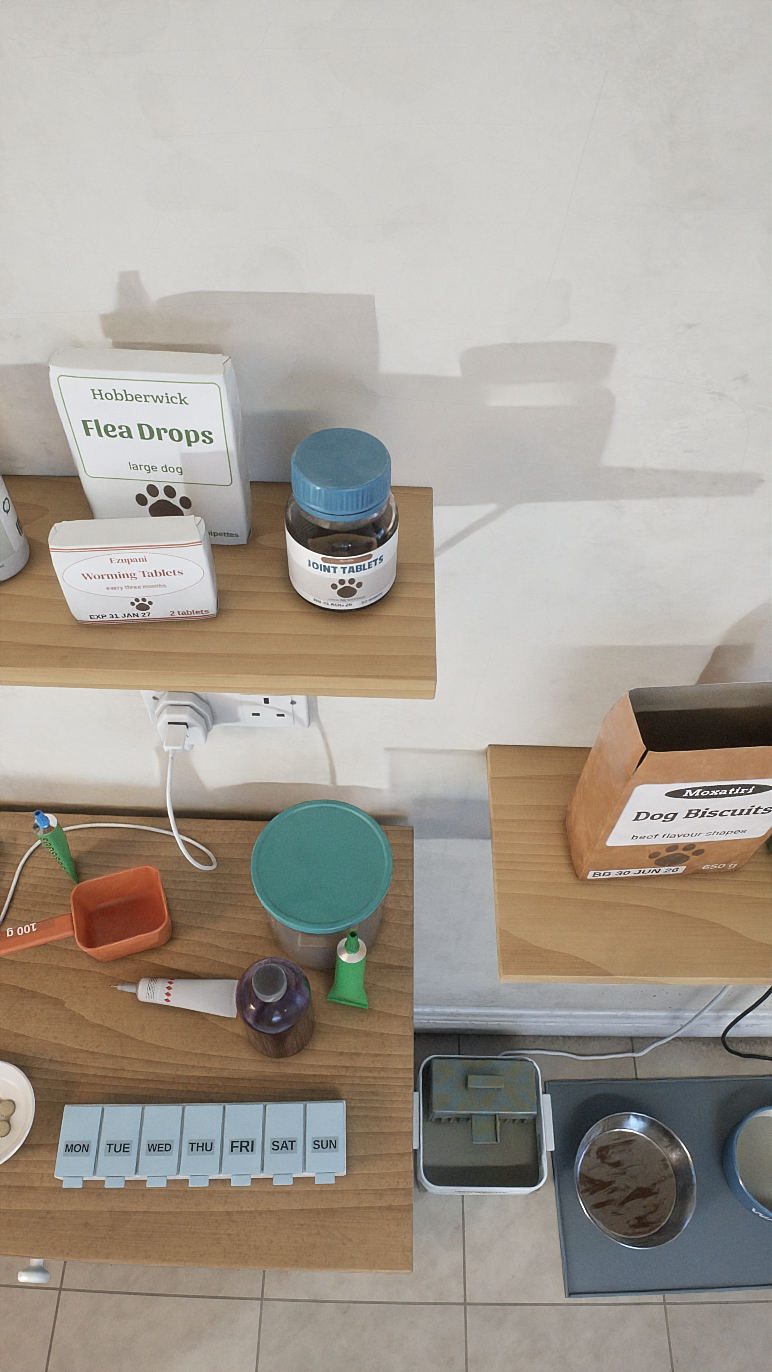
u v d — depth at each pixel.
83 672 0.463
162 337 0.475
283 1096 0.737
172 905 0.838
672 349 0.475
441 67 0.365
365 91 0.374
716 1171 1.458
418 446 0.534
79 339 0.476
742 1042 1.595
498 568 0.620
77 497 0.543
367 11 0.348
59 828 0.775
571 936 0.699
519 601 0.648
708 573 0.619
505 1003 1.490
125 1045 0.757
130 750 0.831
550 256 0.434
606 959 0.688
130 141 0.391
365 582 0.470
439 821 0.938
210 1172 0.675
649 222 0.418
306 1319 1.316
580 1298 1.343
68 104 0.378
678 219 0.416
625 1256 1.378
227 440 0.456
